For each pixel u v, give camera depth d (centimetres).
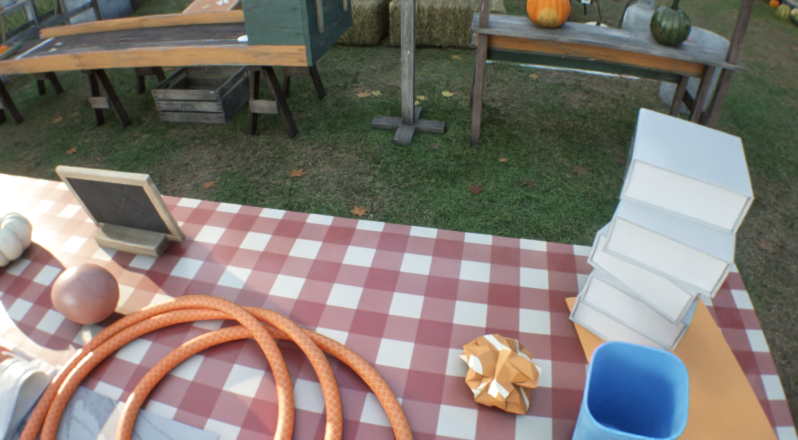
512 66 320.0
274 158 226.8
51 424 30.2
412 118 244.2
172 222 46.0
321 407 34.6
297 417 33.8
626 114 264.7
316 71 272.7
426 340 39.6
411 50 220.0
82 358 35.7
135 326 38.6
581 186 208.1
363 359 37.0
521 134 243.0
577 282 44.3
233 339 38.9
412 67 225.6
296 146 235.1
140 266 46.3
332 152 231.3
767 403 32.1
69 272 37.4
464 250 48.1
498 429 32.9
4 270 45.1
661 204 30.2
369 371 35.8
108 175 41.7
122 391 34.6
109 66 226.3
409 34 214.9
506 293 43.5
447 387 35.9
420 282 44.8
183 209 53.9
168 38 250.8
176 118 263.0
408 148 232.9
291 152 231.3
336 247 48.7
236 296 43.3
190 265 46.5
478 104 220.4
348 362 36.8
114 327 38.4
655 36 190.0
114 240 47.2
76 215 53.2
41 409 31.0
